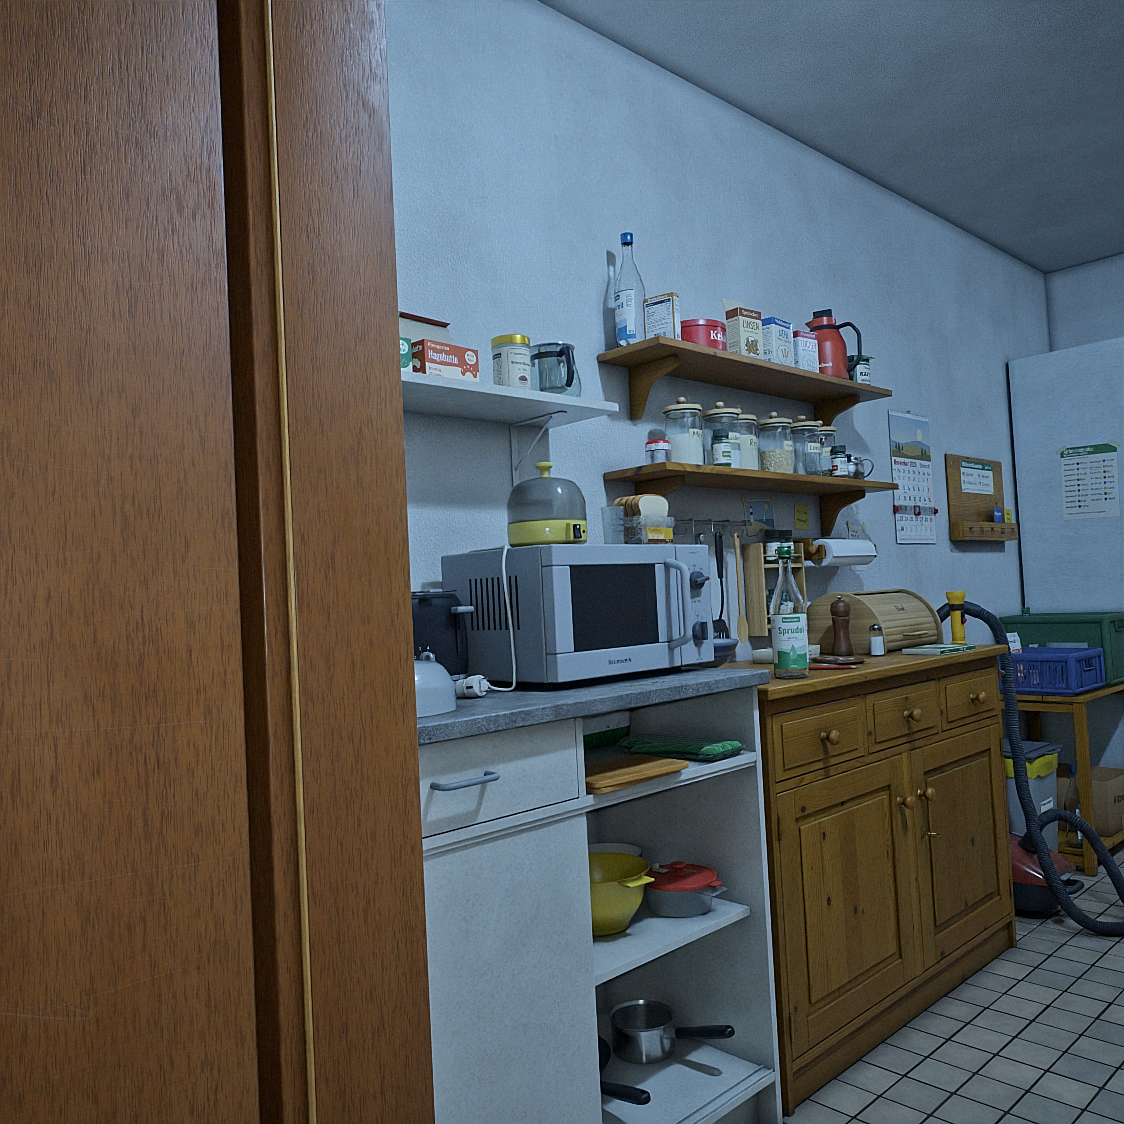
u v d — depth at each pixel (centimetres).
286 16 89.5
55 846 71.1
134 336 77.4
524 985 140.8
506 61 212.5
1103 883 314.4
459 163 201.2
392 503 94.3
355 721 89.9
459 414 192.5
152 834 76.0
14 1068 68.3
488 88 208.2
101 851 73.3
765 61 251.0
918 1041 213.7
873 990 210.6
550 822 146.4
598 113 232.8
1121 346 369.4
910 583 330.7
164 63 80.6
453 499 194.5
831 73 258.6
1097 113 289.1
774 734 190.2
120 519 75.8
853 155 309.1
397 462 95.0
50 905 70.6
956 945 239.8
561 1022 145.4
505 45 212.6
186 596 79.0
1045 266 431.6
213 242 82.6
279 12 89.0
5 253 71.2
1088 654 334.9
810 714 199.7
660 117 249.7
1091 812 322.8
